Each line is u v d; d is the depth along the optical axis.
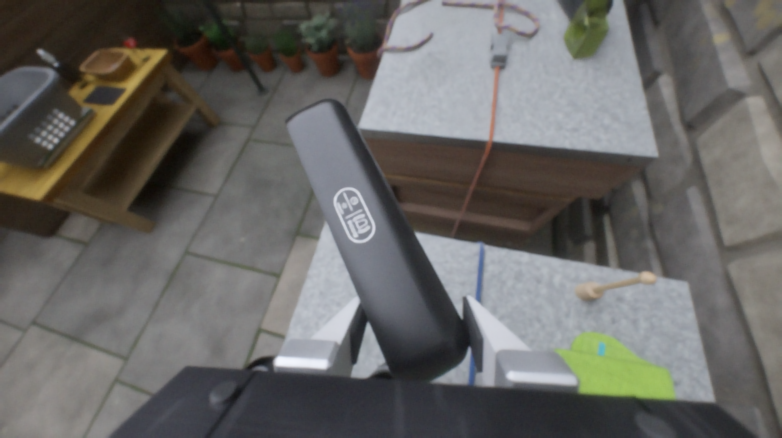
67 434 1.130
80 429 1.132
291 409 0.062
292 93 1.898
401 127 0.504
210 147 1.771
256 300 1.273
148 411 0.063
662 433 0.051
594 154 0.435
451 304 0.117
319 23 1.639
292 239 1.390
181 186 1.655
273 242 1.397
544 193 0.603
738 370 0.462
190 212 1.557
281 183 1.559
